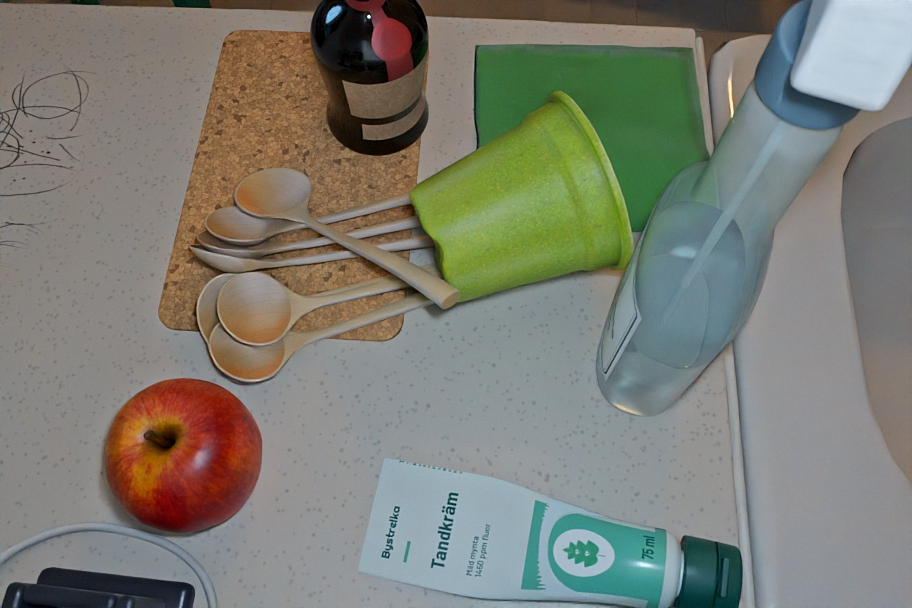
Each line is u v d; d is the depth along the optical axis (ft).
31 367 1.302
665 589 1.053
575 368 1.298
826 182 1.439
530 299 1.351
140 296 1.356
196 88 1.546
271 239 1.392
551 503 1.154
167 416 1.047
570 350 1.312
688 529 1.189
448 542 1.160
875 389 1.724
